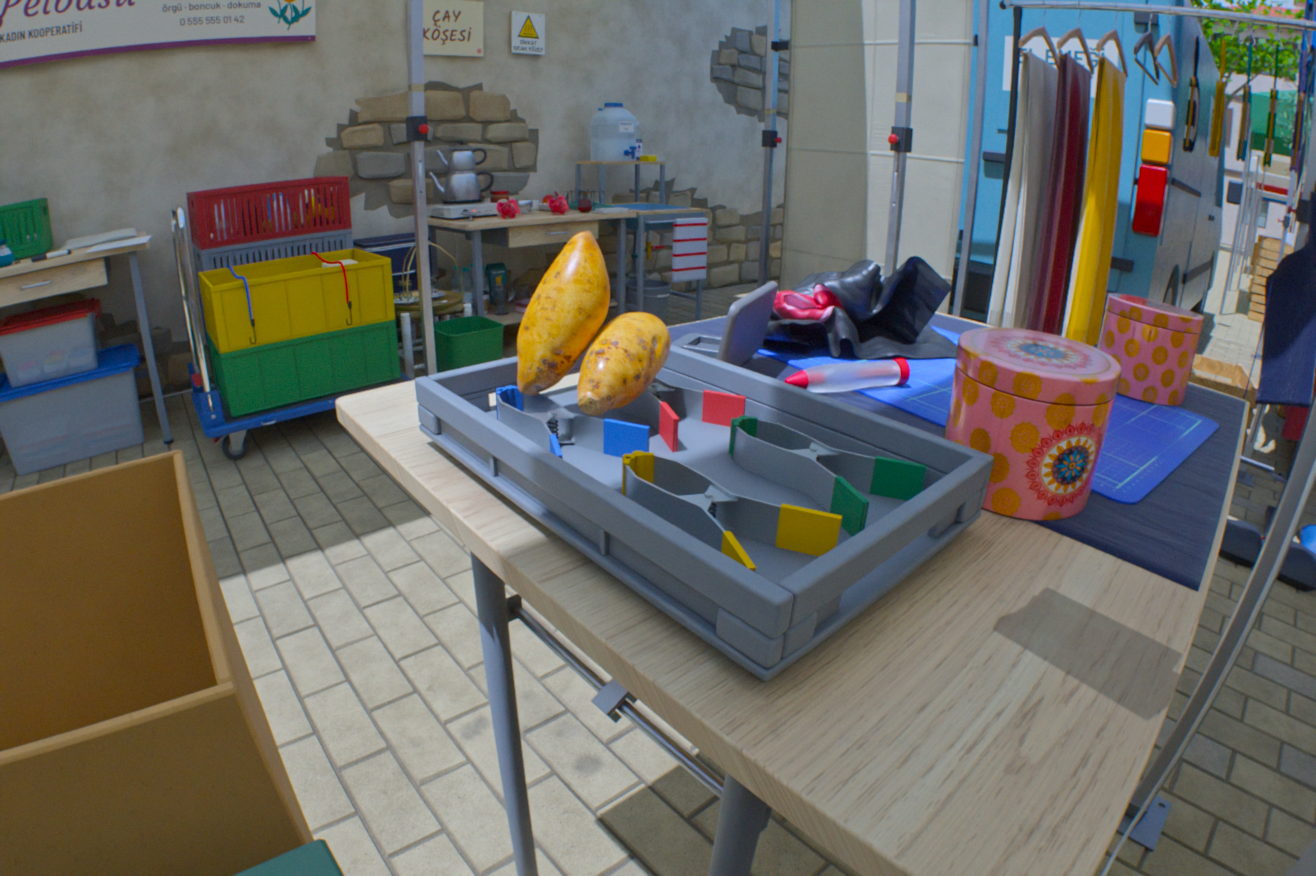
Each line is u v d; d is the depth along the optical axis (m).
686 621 0.283
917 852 0.186
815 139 2.820
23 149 1.940
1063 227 1.834
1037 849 0.180
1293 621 1.196
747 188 4.538
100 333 2.380
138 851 0.072
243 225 2.331
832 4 2.543
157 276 2.467
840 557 0.265
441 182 3.175
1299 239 1.596
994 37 2.429
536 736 1.082
